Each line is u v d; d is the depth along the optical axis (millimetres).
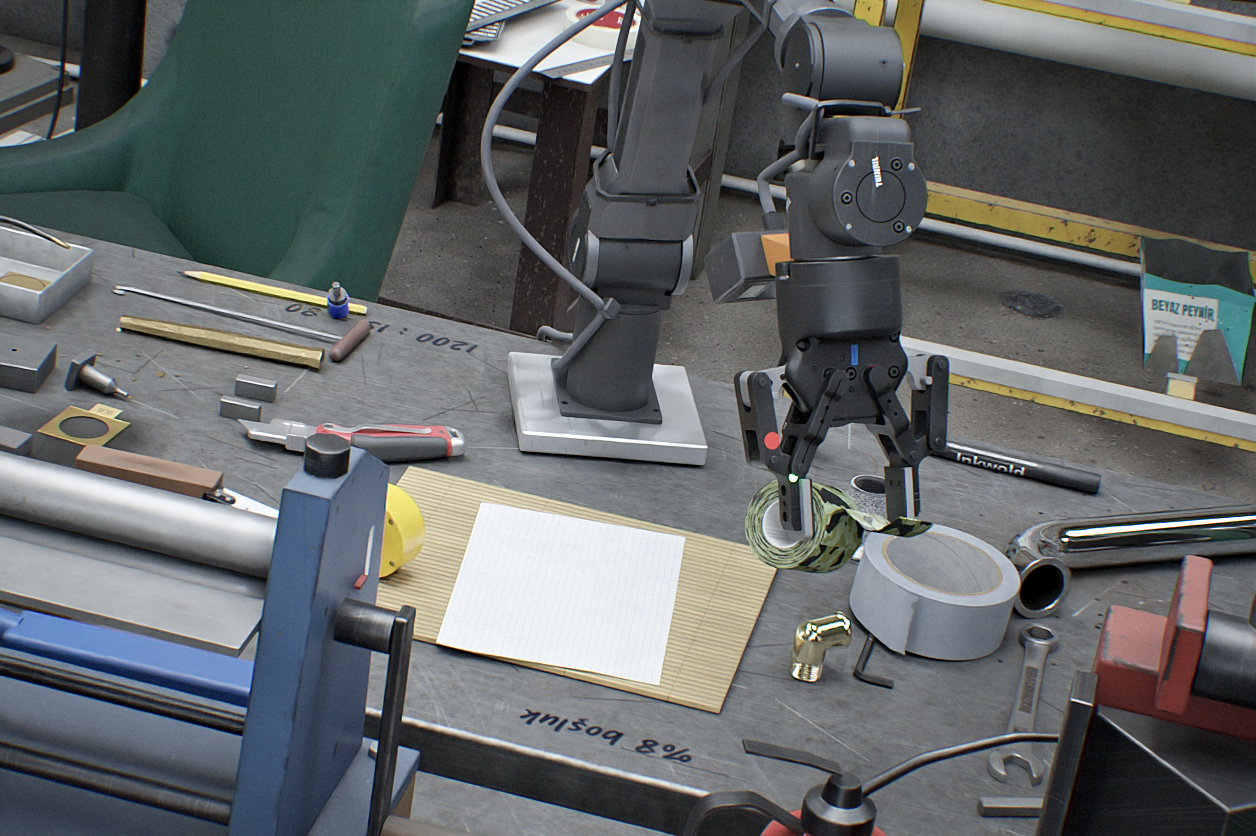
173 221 3511
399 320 2396
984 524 2217
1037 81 4914
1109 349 4738
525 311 3937
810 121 1741
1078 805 1520
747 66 5017
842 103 1733
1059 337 4752
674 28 2087
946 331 4709
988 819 1851
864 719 1938
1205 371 4167
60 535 1552
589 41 3693
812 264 1759
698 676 1948
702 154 4658
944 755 1626
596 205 2172
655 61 2101
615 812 1851
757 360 4504
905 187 1714
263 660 1506
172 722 1685
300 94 3248
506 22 3735
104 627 1906
